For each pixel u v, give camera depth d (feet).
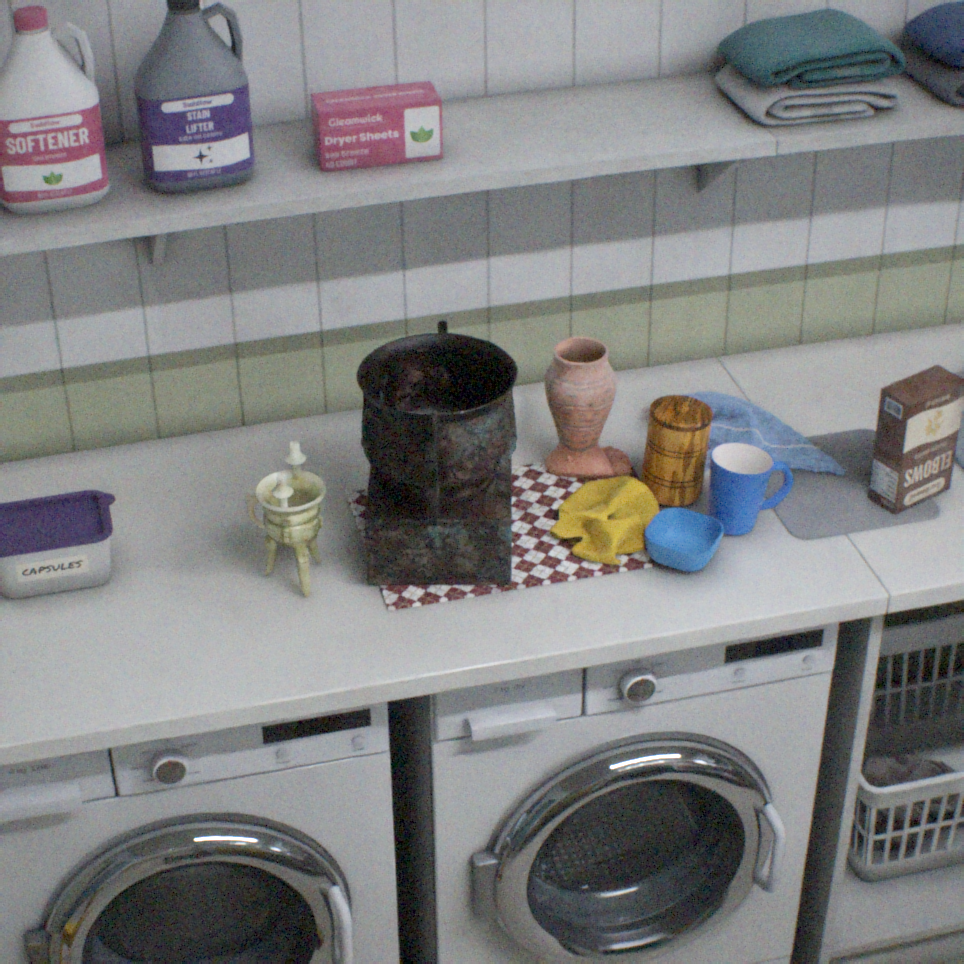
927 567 8.524
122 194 8.319
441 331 8.633
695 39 9.091
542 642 8.228
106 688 8.119
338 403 9.866
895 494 8.791
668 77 9.146
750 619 8.289
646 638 8.224
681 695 8.712
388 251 9.422
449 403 8.770
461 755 8.660
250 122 8.211
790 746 9.074
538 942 9.267
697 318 10.014
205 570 8.790
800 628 8.379
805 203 9.743
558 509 9.025
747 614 8.313
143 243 9.127
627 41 9.028
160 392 9.615
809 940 10.072
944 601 8.471
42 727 7.927
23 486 9.453
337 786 8.614
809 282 10.026
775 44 8.557
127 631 8.440
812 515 8.885
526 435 9.605
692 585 8.507
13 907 8.642
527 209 9.443
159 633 8.417
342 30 8.714
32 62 7.850
